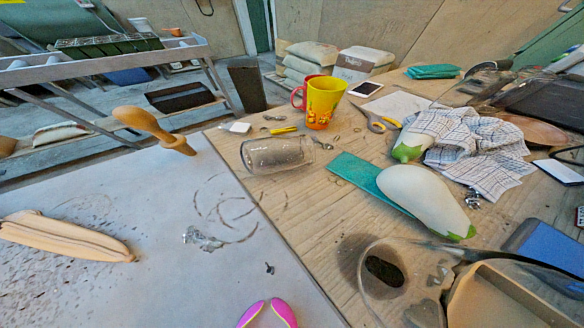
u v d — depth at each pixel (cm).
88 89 212.3
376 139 33.5
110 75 201.3
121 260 17.6
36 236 18.5
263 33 300.3
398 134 34.6
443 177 27.0
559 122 35.5
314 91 25.0
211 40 266.2
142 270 18.1
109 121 119.3
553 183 26.4
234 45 291.1
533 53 48.4
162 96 129.3
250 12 262.4
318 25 157.5
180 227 21.3
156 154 30.2
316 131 35.2
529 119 35.3
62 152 134.5
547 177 27.2
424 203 17.2
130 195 24.4
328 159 29.6
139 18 198.2
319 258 19.0
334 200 24.1
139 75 217.0
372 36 127.9
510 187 25.1
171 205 23.4
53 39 159.3
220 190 25.1
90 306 16.1
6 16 133.6
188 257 19.0
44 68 72.8
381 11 113.3
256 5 258.8
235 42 287.9
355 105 41.0
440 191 16.6
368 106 42.1
